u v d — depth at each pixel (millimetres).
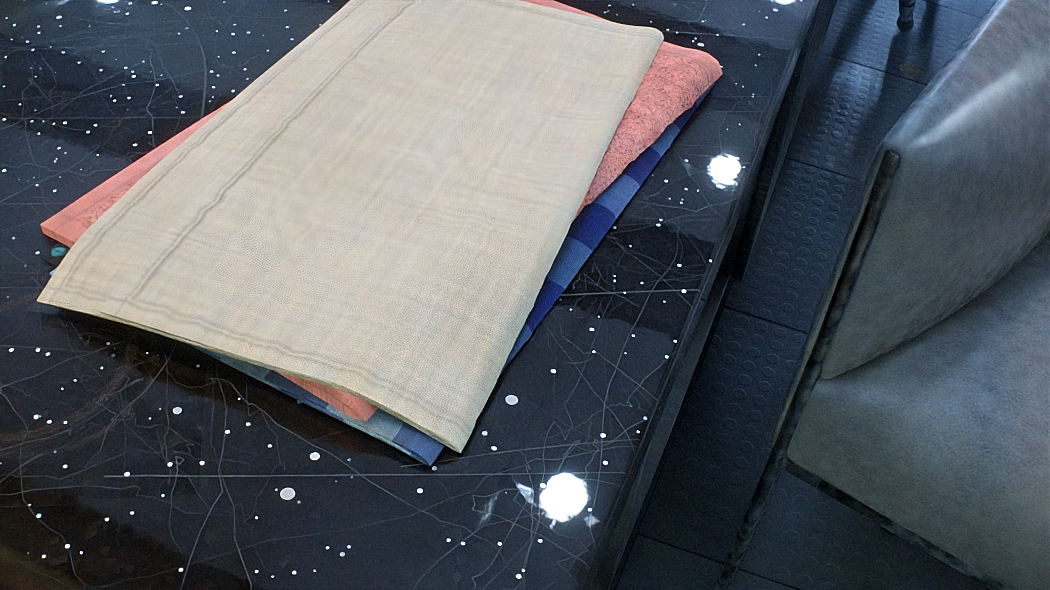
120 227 356
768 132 494
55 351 328
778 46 517
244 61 465
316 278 343
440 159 396
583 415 329
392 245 358
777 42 520
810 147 2136
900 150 850
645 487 1318
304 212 367
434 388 318
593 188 398
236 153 392
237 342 320
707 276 384
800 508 1460
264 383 327
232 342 319
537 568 287
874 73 2401
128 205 367
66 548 276
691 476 1488
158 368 328
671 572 1367
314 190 377
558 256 377
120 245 348
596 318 361
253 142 396
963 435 992
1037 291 1097
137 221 359
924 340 1066
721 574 1313
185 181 378
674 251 391
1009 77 985
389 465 308
